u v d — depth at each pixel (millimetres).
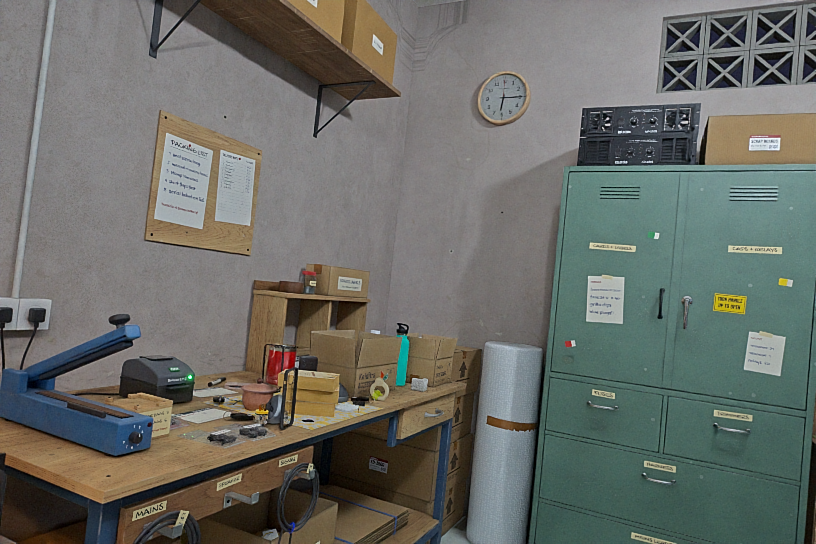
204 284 2195
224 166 2226
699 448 2312
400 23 3438
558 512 2540
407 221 3557
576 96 3142
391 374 2280
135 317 1929
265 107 2427
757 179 2295
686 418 2342
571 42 3179
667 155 2475
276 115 2494
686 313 2323
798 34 2721
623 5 3067
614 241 2524
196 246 2131
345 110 2976
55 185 1653
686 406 2345
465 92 3447
